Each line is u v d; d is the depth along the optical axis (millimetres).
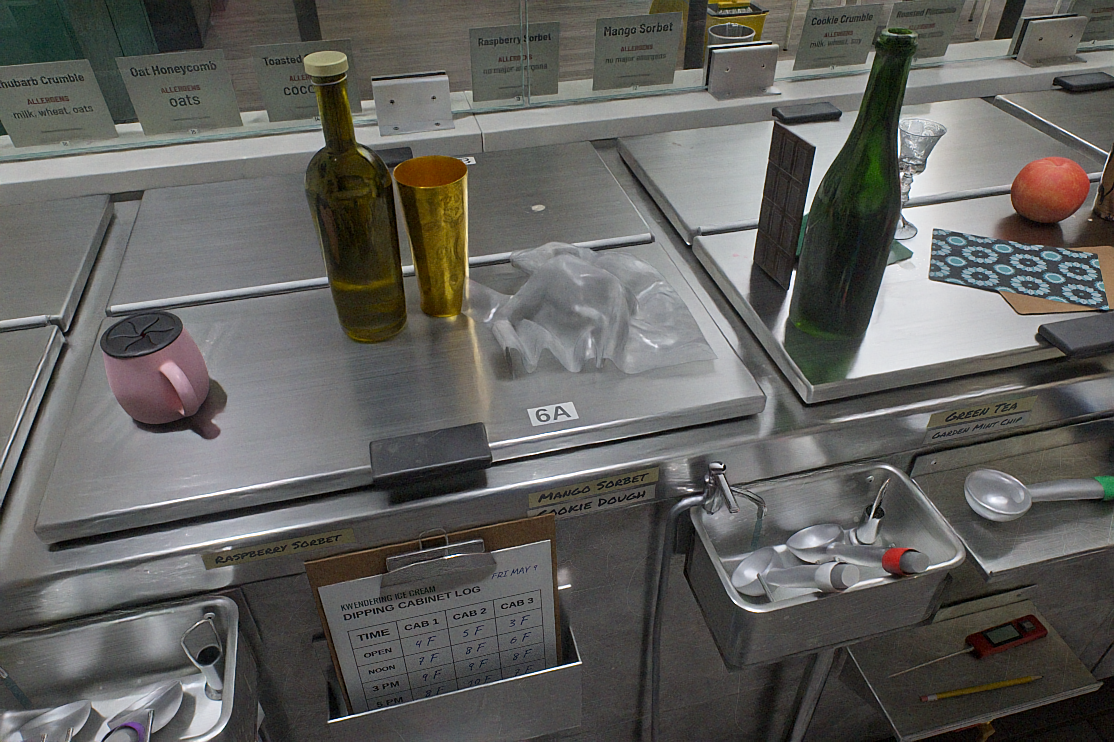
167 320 733
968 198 1079
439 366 808
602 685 974
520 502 729
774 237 901
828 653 953
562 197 1093
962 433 833
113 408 762
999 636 1046
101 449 719
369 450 706
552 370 802
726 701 1083
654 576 858
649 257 969
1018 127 1268
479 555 739
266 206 1079
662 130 1306
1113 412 883
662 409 755
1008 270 936
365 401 768
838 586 669
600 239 1004
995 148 1207
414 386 784
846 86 1373
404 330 857
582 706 994
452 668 824
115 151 1186
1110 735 1419
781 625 720
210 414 755
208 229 1031
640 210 1119
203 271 952
